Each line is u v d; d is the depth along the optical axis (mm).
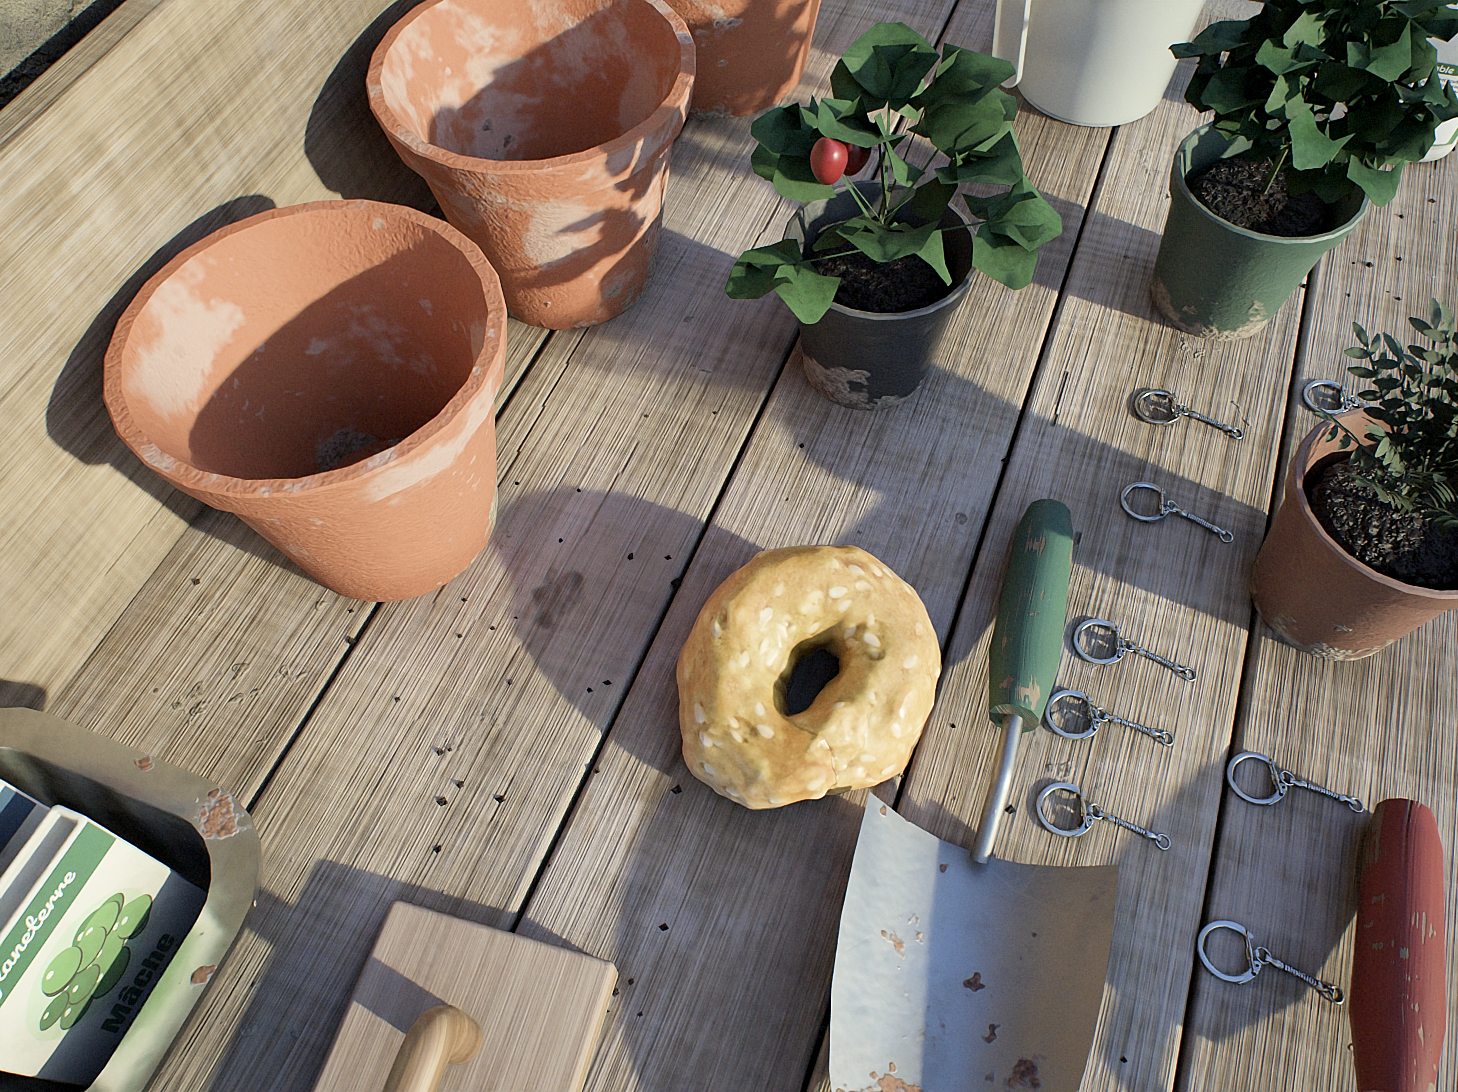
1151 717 463
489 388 410
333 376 503
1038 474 530
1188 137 535
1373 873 408
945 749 457
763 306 590
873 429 546
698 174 646
